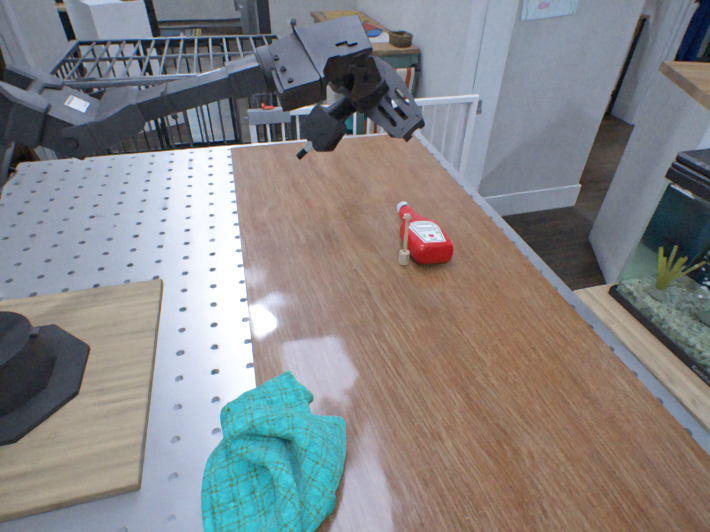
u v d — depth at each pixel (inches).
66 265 34.14
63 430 22.84
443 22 86.99
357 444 23.09
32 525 19.91
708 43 226.14
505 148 96.10
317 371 26.68
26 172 45.72
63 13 186.53
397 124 22.94
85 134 16.84
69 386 24.49
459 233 38.43
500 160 97.65
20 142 16.45
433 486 21.48
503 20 74.36
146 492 21.08
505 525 20.19
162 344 28.17
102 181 44.56
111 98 18.10
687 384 32.30
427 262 34.13
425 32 94.98
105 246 36.12
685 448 23.28
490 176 99.54
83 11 124.35
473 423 24.16
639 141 81.75
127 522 20.05
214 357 27.43
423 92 100.41
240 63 18.61
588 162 130.62
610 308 38.37
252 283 32.83
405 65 98.96
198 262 34.72
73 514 20.29
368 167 47.99
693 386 32.17
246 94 18.73
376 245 36.83
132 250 36.04
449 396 25.47
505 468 22.24
